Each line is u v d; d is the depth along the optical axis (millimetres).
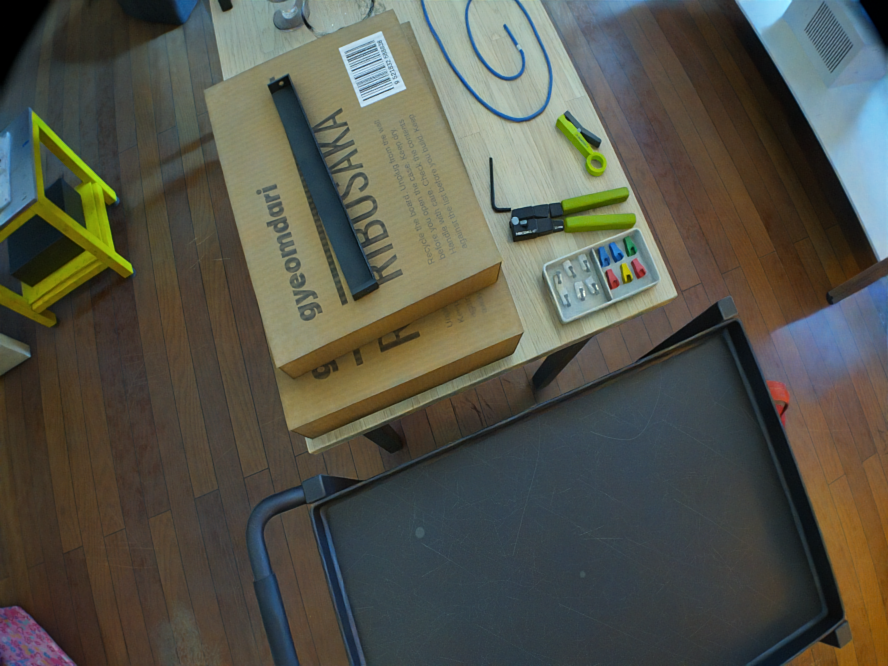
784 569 569
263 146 566
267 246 539
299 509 1346
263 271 533
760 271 1504
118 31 1707
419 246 540
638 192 1555
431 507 584
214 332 1449
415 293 529
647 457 598
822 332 1464
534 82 768
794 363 1442
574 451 599
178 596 1292
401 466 560
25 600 1273
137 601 1286
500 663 549
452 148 566
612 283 682
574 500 587
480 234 543
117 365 1426
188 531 1329
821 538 544
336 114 575
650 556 573
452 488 589
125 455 1370
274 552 1322
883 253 1273
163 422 1392
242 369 1426
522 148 742
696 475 593
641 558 573
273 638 486
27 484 1346
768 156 1596
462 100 759
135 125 1606
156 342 1442
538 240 710
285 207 550
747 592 564
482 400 1412
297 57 593
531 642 553
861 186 1318
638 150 1588
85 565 1302
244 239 541
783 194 1565
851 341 1459
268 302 525
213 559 1315
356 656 538
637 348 1447
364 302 526
